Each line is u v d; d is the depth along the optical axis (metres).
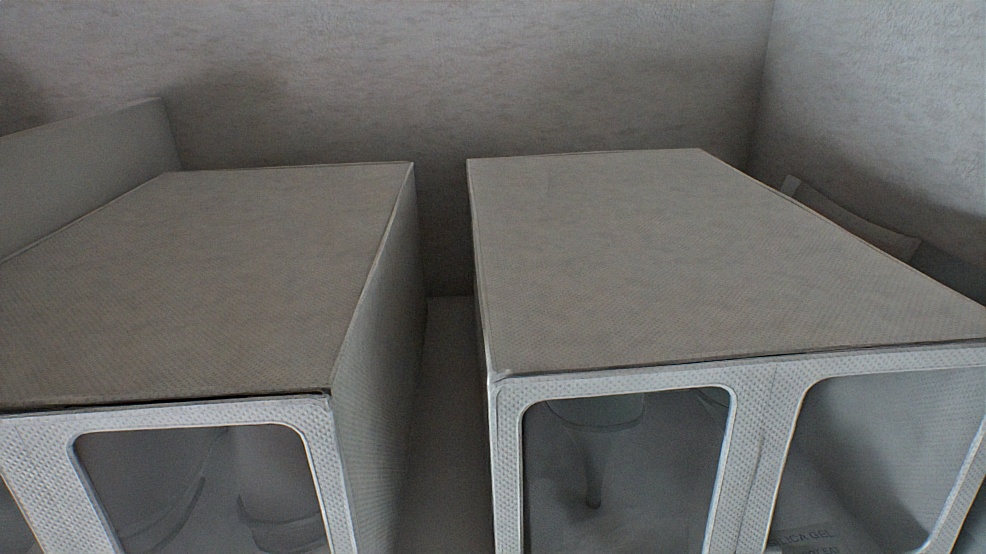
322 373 0.211
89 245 0.349
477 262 0.299
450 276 0.598
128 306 0.271
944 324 0.231
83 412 0.193
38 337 0.246
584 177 0.451
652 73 0.520
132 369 0.221
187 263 0.316
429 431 0.413
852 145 0.408
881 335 0.225
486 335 0.231
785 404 0.219
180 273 0.305
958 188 0.321
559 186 0.432
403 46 0.497
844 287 0.266
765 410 0.219
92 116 0.409
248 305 0.269
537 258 0.306
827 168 0.438
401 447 0.355
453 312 0.574
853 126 0.406
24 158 0.343
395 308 0.370
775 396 0.217
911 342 0.219
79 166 0.390
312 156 0.533
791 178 0.479
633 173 0.457
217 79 0.498
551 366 0.210
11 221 0.331
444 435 0.409
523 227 0.354
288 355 0.223
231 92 0.504
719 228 0.348
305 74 0.501
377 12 0.483
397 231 0.395
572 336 0.234
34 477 0.205
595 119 0.535
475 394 0.451
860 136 0.399
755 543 0.253
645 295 0.265
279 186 0.464
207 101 0.506
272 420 0.199
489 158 0.506
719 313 0.249
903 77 0.357
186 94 0.502
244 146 0.525
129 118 0.451
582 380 0.204
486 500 0.354
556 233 0.345
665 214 0.368
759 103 0.536
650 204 0.383
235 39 0.485
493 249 0.319
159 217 0.400
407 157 0.540
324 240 0.348
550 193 0.414
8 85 0.490
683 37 0.508
